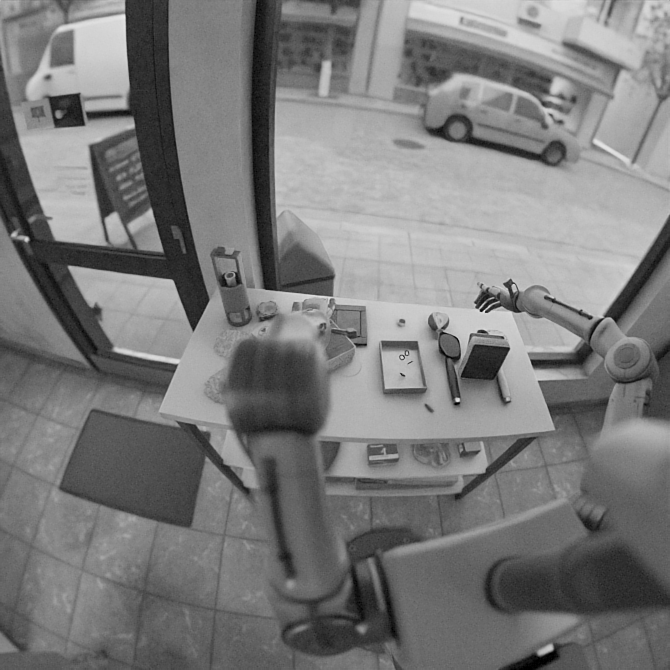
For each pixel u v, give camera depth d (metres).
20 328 1.072
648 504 0.115
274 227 1.054
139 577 0.719
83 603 0.511
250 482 1.144
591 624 0.905
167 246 0.915
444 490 1.321
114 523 0.838
